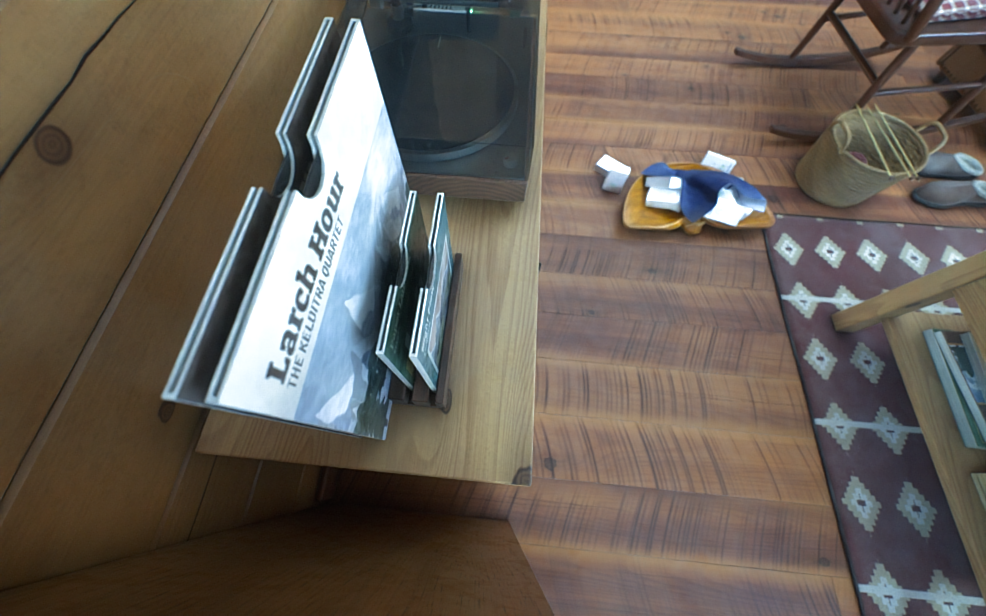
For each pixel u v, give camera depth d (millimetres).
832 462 998
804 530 941
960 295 851
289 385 242
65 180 331
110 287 378
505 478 463
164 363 448
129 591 323
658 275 1235
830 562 914
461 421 491
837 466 994
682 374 1101
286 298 231
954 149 1464
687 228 1251
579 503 964
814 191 1340
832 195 1312
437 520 850
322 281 276
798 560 915
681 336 1149
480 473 466
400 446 478
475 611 354
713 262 1255
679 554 920
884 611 869
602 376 1098
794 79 1628
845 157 1204
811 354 1118
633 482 984
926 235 1292
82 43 335
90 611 282
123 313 393
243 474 616
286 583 378
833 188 1286
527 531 939
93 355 366
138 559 405
